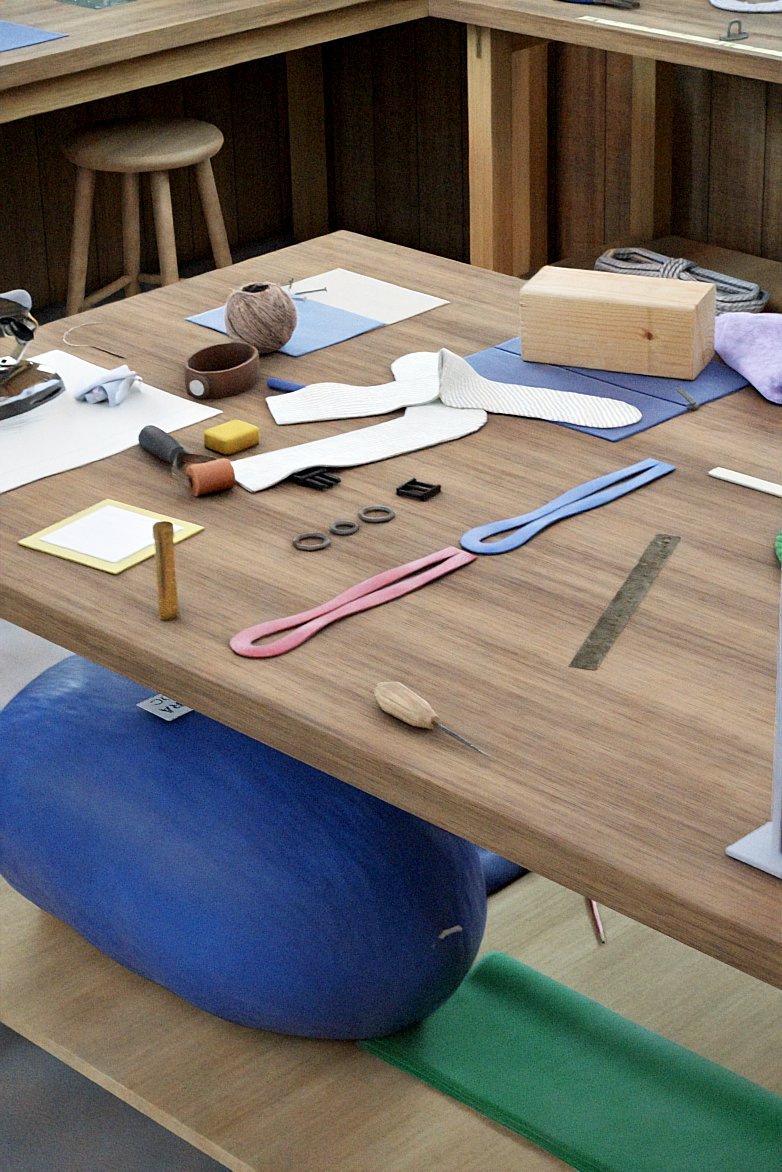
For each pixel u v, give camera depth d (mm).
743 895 1911
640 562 2450
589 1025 2734
